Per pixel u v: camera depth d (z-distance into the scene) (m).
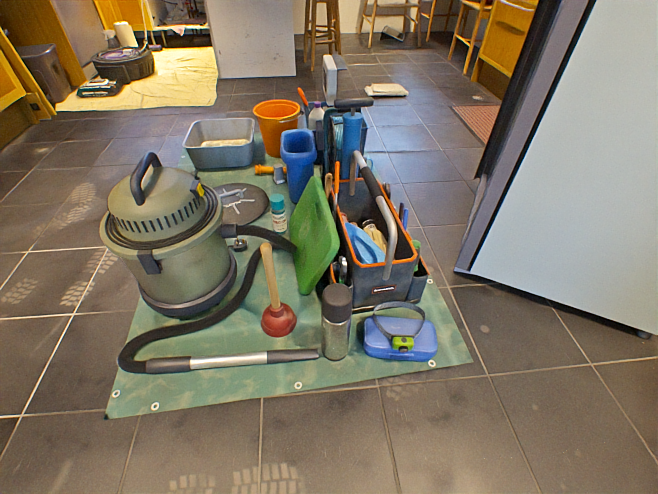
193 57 2.989
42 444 0.763
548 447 0.756
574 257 0.890
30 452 0.750
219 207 0.896
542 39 1.044
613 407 0.818
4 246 1.244
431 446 0.761
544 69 0.665
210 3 2.239
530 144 0.766
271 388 0.858
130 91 2.395
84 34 2.507
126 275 1.138
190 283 0.903
